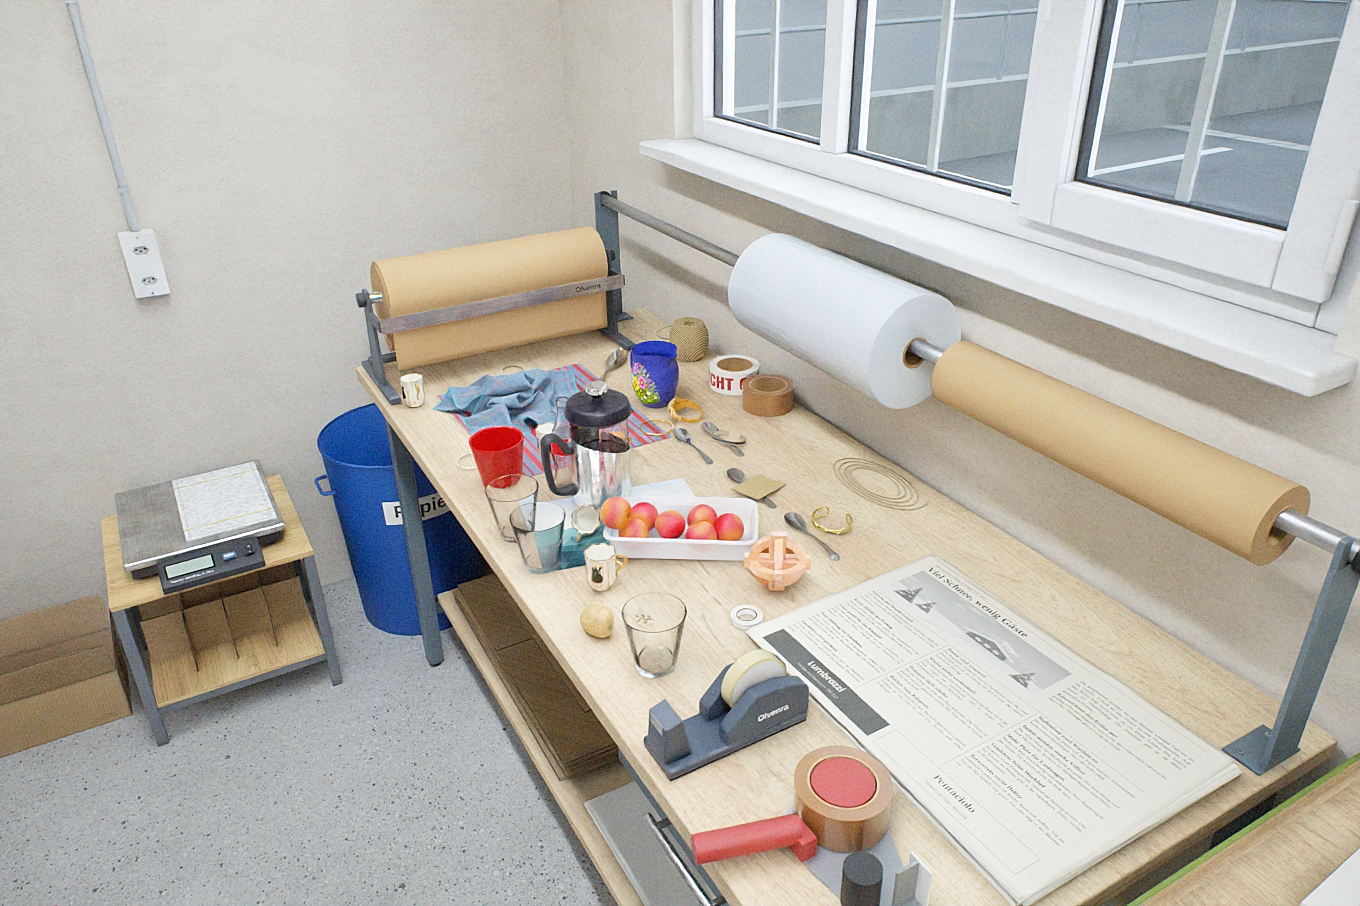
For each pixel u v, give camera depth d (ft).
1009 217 5.025
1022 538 5.293
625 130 8.134
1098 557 4.870
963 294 5.233
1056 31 4.441
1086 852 3.418
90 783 7.553
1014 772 3.740
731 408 6.705
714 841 3.378
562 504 5.621
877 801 3.477
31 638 8.196
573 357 7.545
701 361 7.435
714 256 6.537
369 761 7.696
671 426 6.479
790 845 3.440
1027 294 4.520
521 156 9.031
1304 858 3.370
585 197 9.154
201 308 8.192
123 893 6.686
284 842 7.030
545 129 9.043
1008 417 4.403
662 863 5.903
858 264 5.406
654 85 7.539
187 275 8.039
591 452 5.324
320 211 8.352
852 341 5.026
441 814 7.224
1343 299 3.728
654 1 7.242
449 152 8.692
